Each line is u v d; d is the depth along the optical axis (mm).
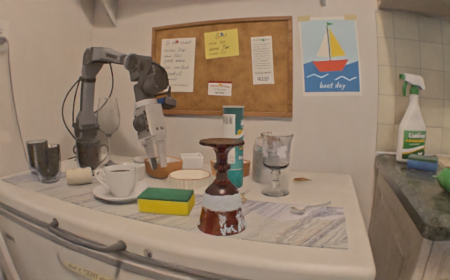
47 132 1071
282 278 414
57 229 568
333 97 984
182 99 1154
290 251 451
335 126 994
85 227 535
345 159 996
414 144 775
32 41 940
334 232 504
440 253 407
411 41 854
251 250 459
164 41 1147
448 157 800
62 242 575
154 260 484
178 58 1137
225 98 1098
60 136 1145
